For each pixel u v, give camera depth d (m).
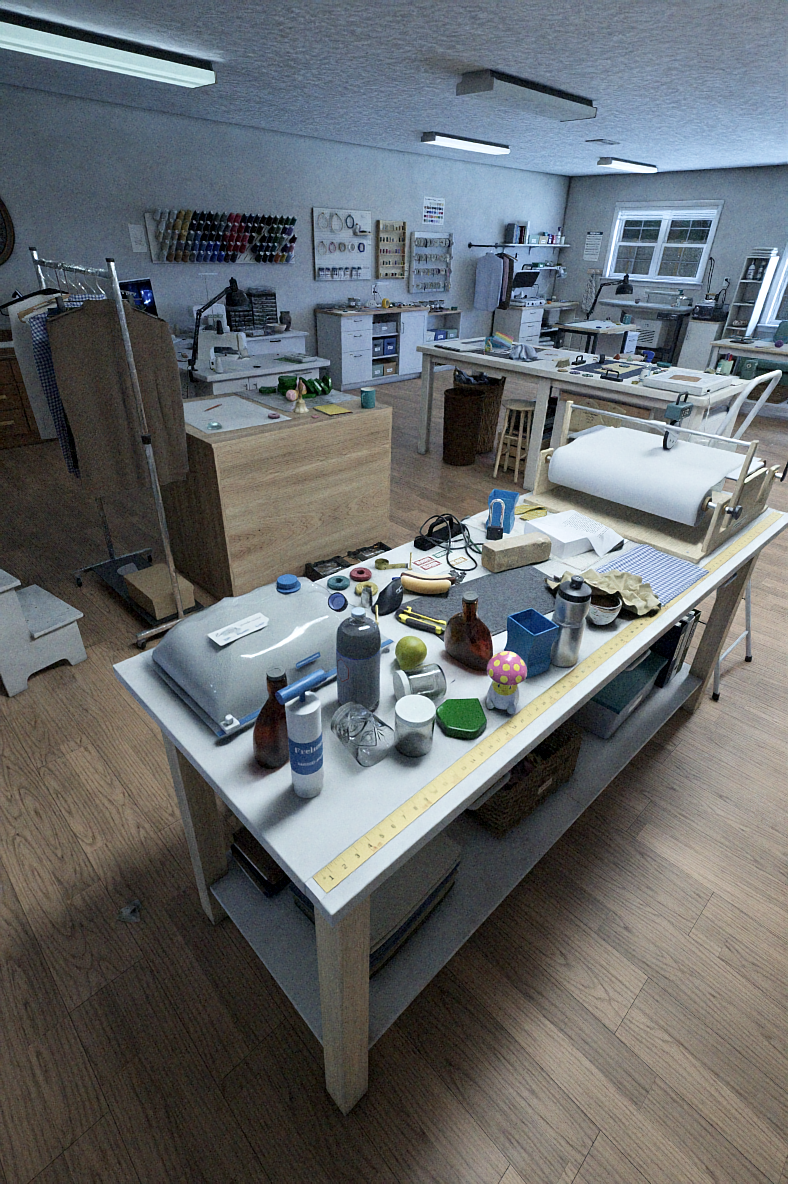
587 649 1.370
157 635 2.886
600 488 1.936
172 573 2.719
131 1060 1.426
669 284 9.112
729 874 1.886
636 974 1.621
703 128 5.365
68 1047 1.446
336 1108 1.359
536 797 1.818
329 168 6.716
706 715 2.514
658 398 3.789
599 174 9.241
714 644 2.346
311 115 5.272
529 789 1.744
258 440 2.752
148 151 5.458
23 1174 1.261
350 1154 1.295
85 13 2.990
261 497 2.889
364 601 1.483
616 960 1.650
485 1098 1.382
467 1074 1.419
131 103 5.133
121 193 5.435
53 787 2.095
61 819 1.984
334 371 7.400
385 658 1.317
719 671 2.563
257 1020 1.500
